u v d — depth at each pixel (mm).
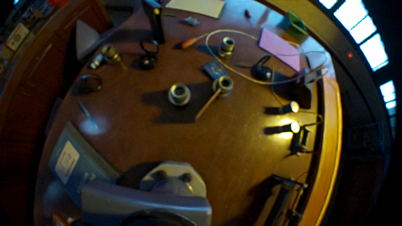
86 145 270
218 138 308
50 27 521
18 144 520
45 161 253
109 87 327
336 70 872
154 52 343
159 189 174
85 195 99
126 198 108
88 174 253
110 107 313
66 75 953
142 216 99
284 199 218
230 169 290
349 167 930
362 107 809
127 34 382
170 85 336
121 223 94
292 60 386
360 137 920
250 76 359
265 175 288
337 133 299
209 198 270
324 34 679
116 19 1580
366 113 779
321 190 245
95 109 309
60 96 975
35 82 613
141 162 284
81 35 598
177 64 354
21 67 416
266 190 278
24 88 511
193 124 313
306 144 290
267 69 343
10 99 384
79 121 297
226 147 303
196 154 296
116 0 1436
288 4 696
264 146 308
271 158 300
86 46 593
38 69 598
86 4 707
